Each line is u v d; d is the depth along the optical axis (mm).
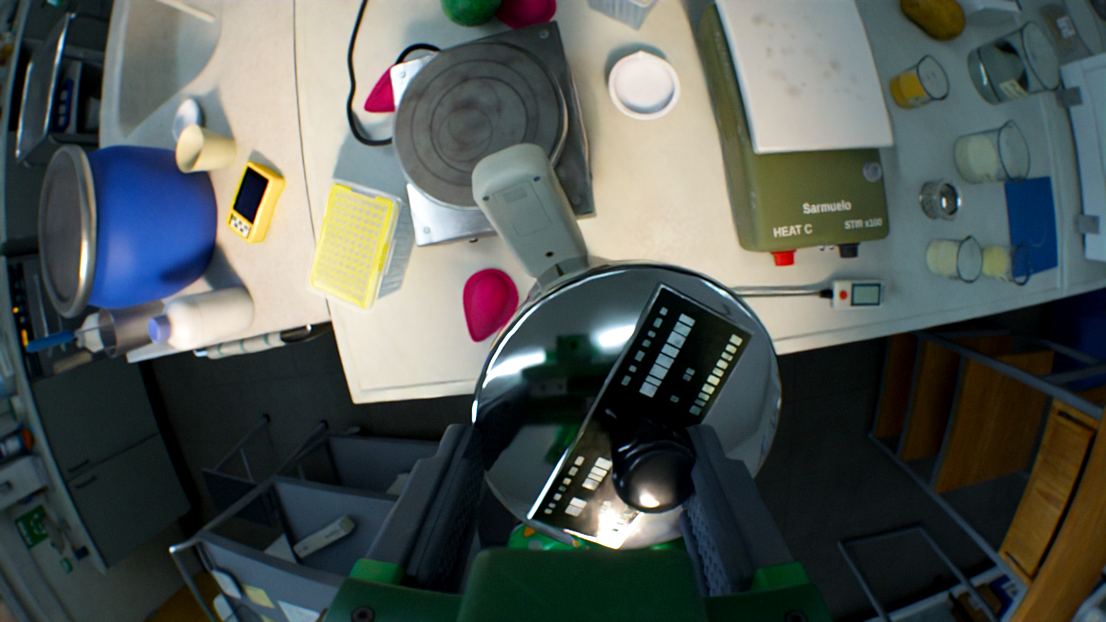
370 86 475
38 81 622
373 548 90
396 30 452
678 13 397
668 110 409
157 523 1642
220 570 870
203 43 699
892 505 1351
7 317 925
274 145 514
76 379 1320
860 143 305
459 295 515
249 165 498
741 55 309
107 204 347
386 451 1483
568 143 366
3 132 743
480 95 336
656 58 397
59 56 583
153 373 1906
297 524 1212
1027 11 245
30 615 809
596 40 422
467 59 330
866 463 1338
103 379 1495
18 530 964
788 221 362
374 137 489
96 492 1306
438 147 352
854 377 1285
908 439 1050
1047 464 446
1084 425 361
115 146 377
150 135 554
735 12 299
